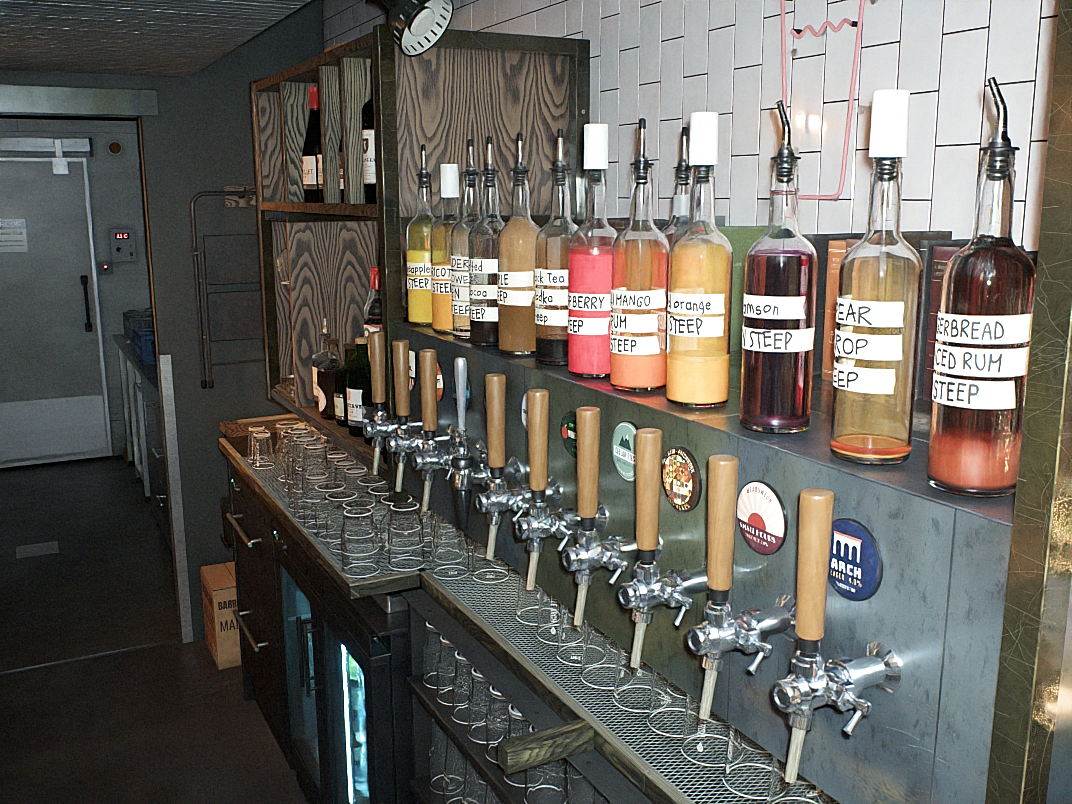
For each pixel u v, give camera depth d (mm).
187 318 3949
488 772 1851
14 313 6663
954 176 1424
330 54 2325
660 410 1281
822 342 1513
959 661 905
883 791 1005
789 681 930
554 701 1717
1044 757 840
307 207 2622
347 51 2214
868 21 1534
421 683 2189
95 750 3365
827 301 1464
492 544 1535
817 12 1626
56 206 6668
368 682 2244
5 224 6545
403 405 1857
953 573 902
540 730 1590
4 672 3912
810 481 1057
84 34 2758
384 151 2071
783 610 1093
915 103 1471
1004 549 852
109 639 4211
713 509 1025
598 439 1259
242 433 3852
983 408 886
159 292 3884
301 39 3962
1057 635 817
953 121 1416
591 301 1468
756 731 1179
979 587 878
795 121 1696
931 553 922
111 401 7108
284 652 3016
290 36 3941
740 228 1712
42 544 5361
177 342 3947
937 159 1447
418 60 2106
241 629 3641
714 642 1042
